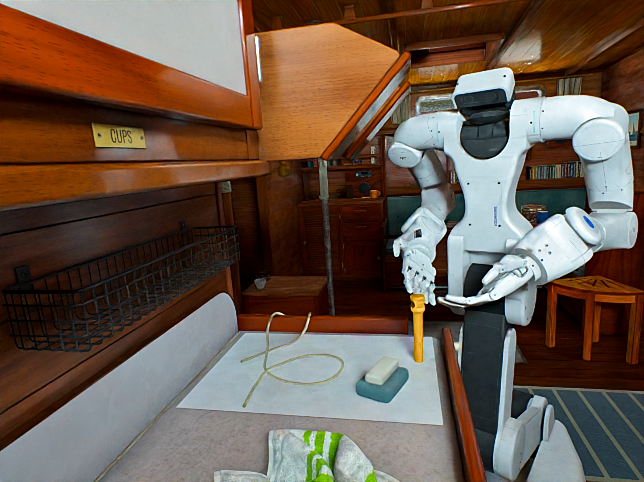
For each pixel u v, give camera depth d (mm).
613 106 861
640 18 2628
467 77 979
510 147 962
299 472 462
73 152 253
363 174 4564
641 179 3276
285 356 826
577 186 4126
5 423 424
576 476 1173
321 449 486
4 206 197
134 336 623
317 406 650
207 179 394
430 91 4231
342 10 2251
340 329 923
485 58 3314
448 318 3335
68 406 484
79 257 523
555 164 4287
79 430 499
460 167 1047
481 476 442
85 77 237
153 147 332
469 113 1024
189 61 360
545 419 1319
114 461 552
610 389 2231
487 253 1103
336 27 513
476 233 1076
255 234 5097
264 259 3558
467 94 961
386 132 4402
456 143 1035
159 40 317
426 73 3715
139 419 607
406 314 3479
